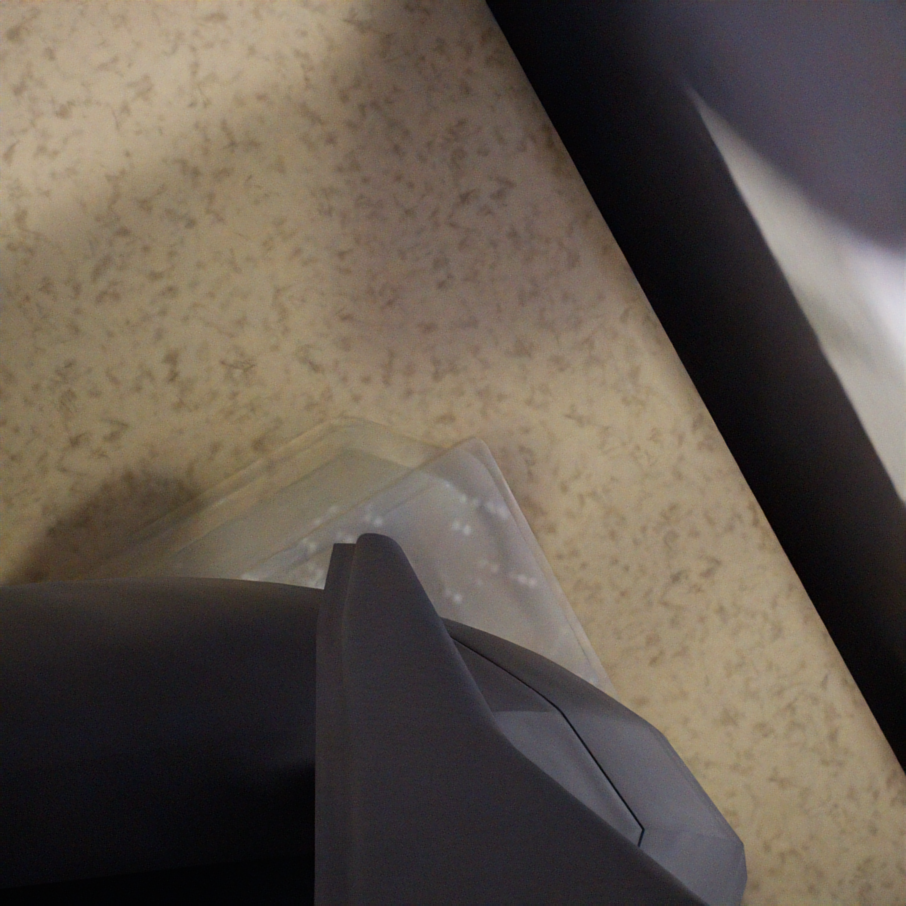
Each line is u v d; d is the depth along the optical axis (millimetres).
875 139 201
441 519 215
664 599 222
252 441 210
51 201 203
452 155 212
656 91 236
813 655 227
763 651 226
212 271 207
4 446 203
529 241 215
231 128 206
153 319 206
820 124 209
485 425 216
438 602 216
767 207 229
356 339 211
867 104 199
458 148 213
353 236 211
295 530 211
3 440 203
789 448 260
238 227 207
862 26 192
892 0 186
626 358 219
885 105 196
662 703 223
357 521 213
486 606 217
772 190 226
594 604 220
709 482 223
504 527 217
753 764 227
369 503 213
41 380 204
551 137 216
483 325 215
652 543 221
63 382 204
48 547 205
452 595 216
